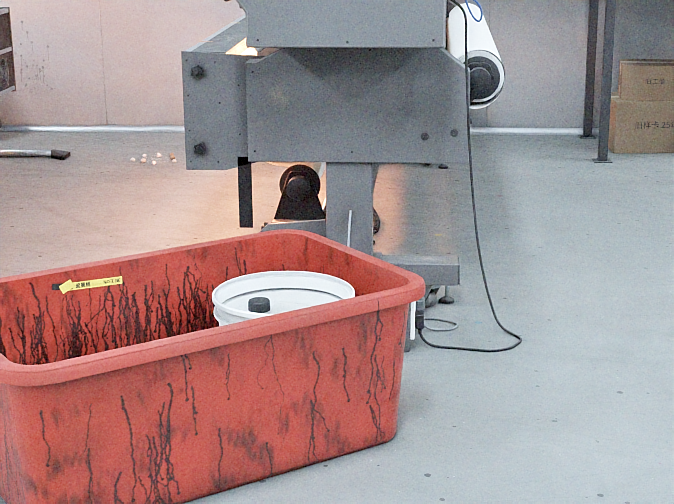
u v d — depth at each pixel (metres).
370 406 2.600
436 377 3.028
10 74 4.925
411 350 3.209
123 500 2.317
